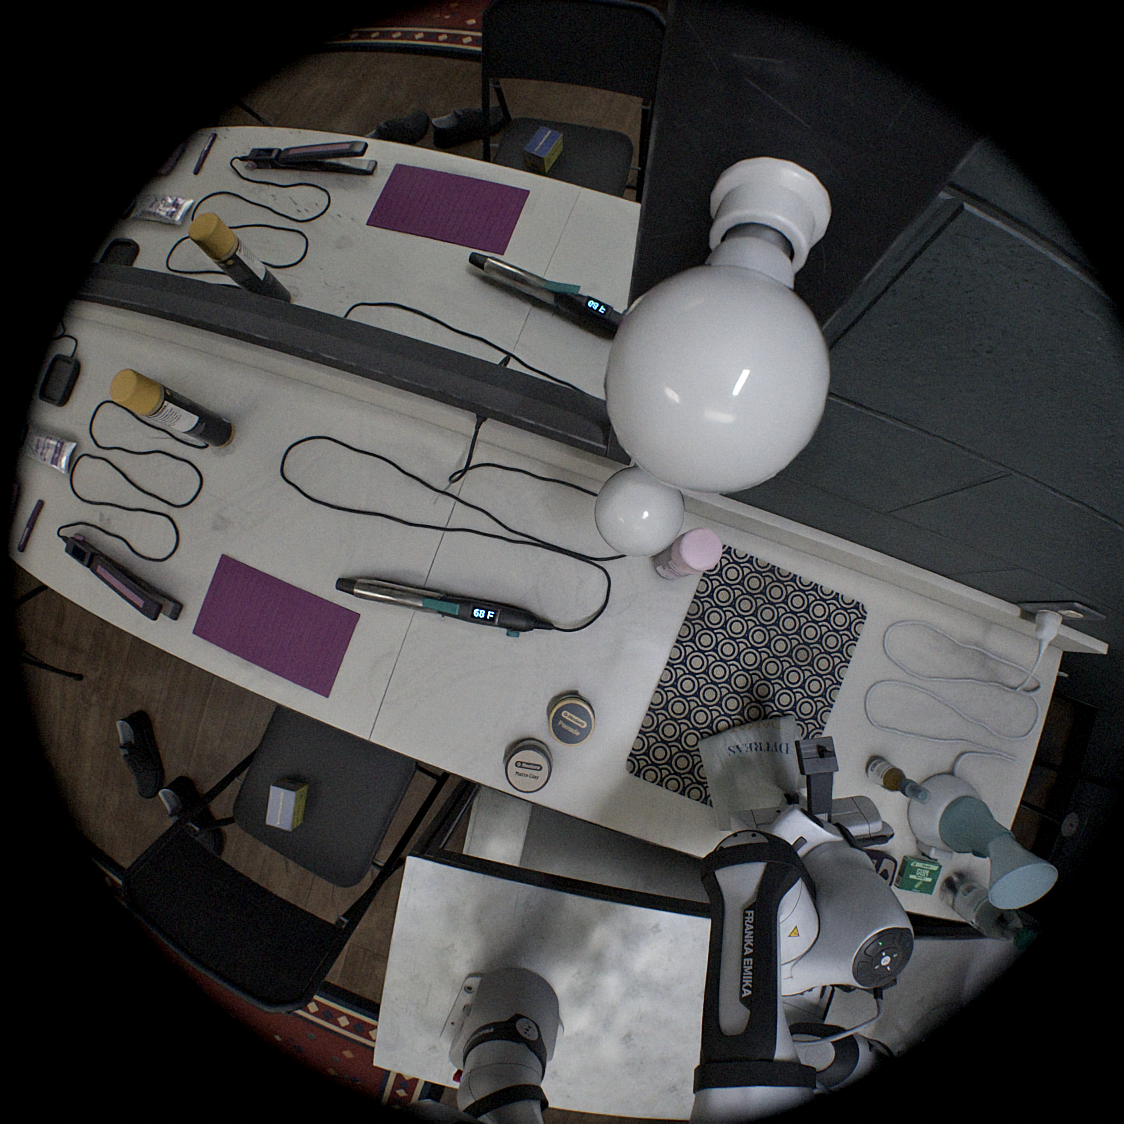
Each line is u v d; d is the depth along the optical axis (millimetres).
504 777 806
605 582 834
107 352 862
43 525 832
